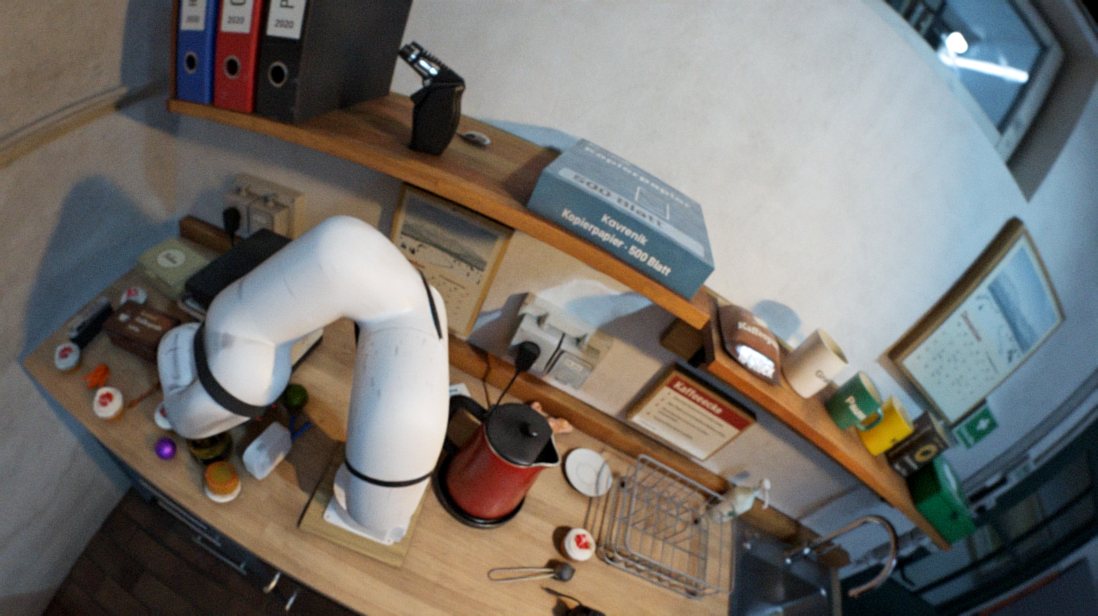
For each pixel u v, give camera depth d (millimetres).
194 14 310
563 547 778
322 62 383
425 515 763
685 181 558
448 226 744
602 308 791
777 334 671
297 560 643
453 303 874
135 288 779
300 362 848
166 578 1225
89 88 431
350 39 395
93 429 624
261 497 683
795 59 344
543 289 810
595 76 490
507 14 454
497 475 658
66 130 457
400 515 429
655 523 827
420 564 706
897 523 831
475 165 462
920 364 521
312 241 286
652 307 747
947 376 497
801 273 572
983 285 356
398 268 322
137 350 721
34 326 678
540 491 867
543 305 811
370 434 305
